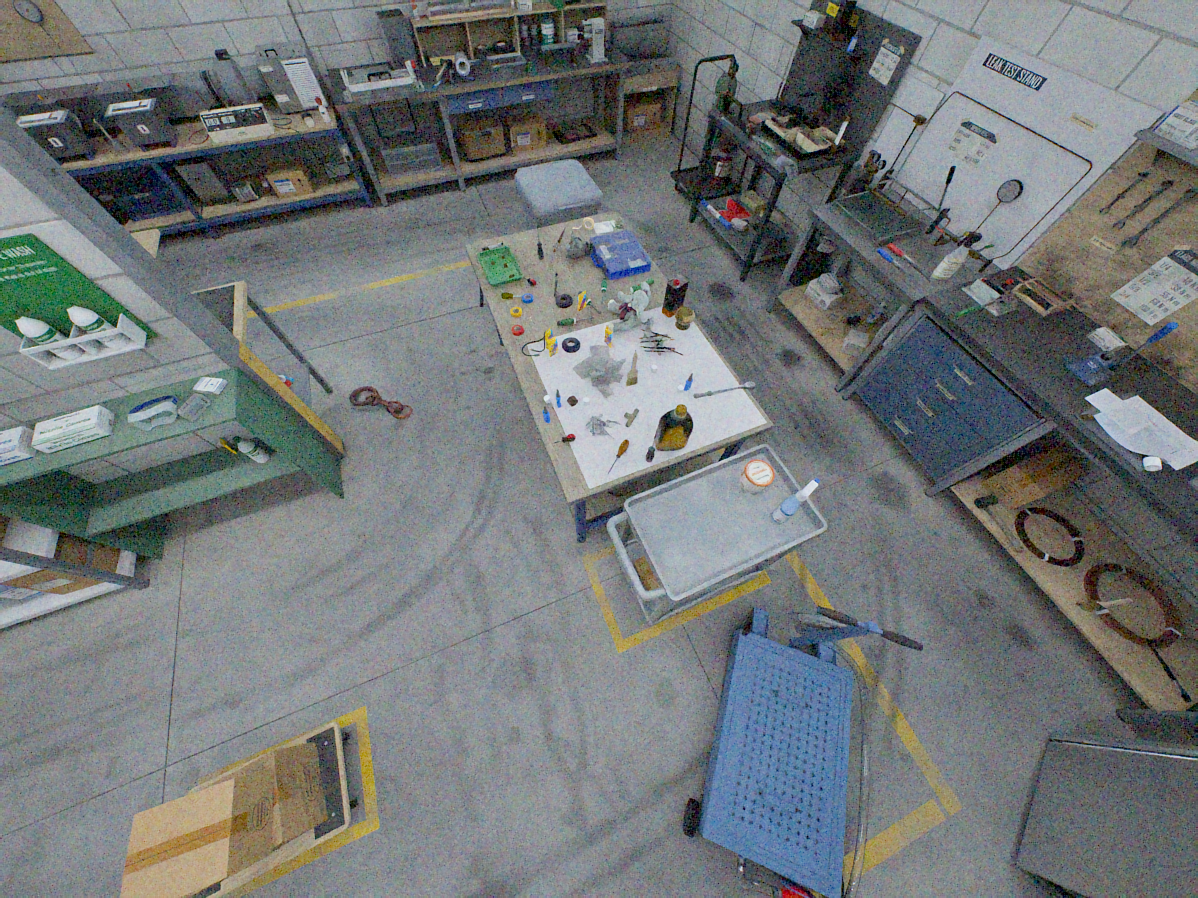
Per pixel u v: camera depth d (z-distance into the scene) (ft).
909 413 8.288
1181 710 6.188
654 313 7.339
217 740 6.298
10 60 9.854
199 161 12.033
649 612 6.874
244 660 6.840
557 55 12.709
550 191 8.744
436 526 8.035
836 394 9.801
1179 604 6.954
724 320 10.983
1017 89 6.884
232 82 10.659
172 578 7.474
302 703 6.552
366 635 7.055
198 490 6.873
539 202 8.581
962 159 7.866
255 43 11.082
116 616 7.145
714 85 13.252
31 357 4.819
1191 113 5.191
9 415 5.537
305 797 5.300
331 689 6.653
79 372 5.433
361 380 9.794
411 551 7.785
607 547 7.879
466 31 11.978
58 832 5.753
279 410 6.980
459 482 8.511
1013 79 6.889
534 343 6.937
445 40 12.358
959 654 7.048
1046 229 7.112
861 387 9.149
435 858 5.679
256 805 4.661
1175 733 6.530
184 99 10.742
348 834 5.787
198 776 6.080
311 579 7.503
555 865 5.662
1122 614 6.860
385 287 11.426
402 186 13.042
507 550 7.822
